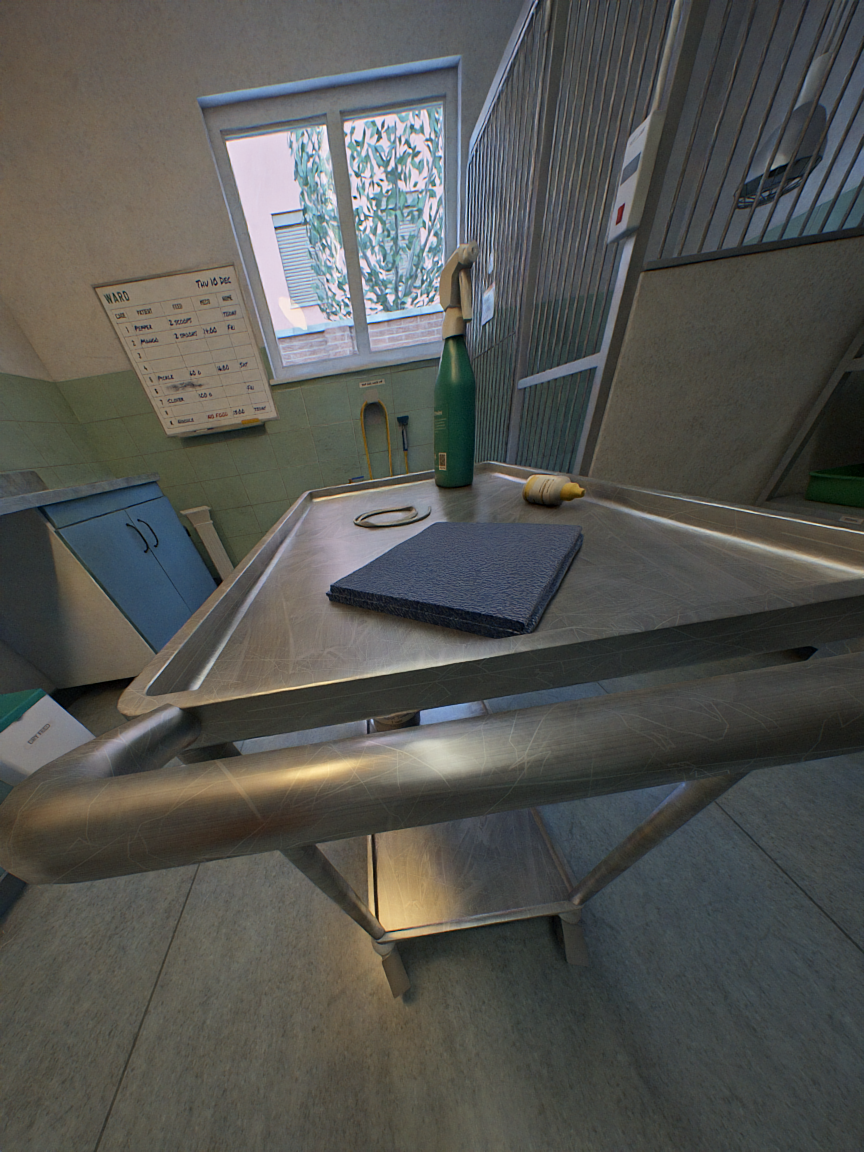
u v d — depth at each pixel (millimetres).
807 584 169
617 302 805
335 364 1870
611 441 994
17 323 1601
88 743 93
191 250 1516
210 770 63
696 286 789
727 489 1136
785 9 1179
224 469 2106
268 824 57
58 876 58
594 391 929
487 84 1325
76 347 1679
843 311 851
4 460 1438
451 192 1521
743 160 1361
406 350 1864
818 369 930
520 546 236
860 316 862
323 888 317
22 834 58
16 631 1282
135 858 57
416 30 1236
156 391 1814
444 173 1492
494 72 1310
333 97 1333
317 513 532
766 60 1247
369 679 126
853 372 945
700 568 199
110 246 1484
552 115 944
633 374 890
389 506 497
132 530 1396
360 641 183
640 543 244
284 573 300
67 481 1729
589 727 59
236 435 1995
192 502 2211
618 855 403
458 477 535
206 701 125
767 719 57
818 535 185
